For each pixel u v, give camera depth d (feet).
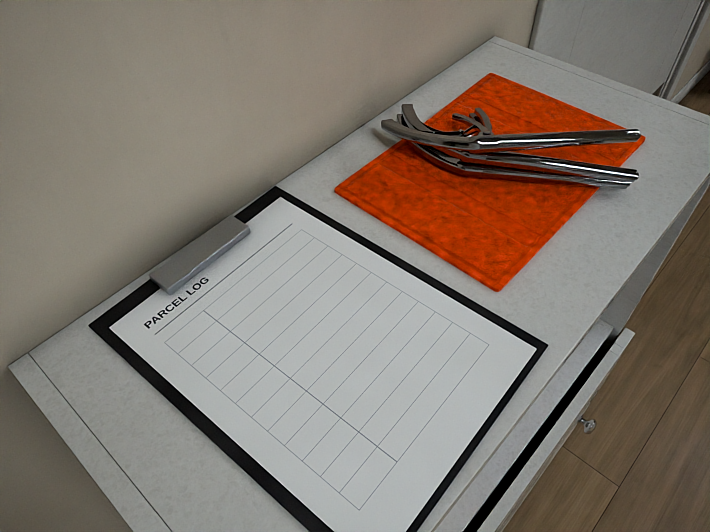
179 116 1.512
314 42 1.748
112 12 1.237
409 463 1.292
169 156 1.555
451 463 1.289
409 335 1.520
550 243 1.739
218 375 1.457
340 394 1.411
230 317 1.576
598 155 1.987
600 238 1.747
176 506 1.256
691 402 4.384
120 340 1.539
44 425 1.726
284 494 1.257
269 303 1.605
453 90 2.306
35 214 1.346
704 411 4.332
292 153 1.944
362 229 1.802
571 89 2.285
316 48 1.768
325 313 1.576
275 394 1.417
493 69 2.401
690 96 7.069
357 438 1.335
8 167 1.241
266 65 1.649
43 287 1.468
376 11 1.891
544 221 1.783
